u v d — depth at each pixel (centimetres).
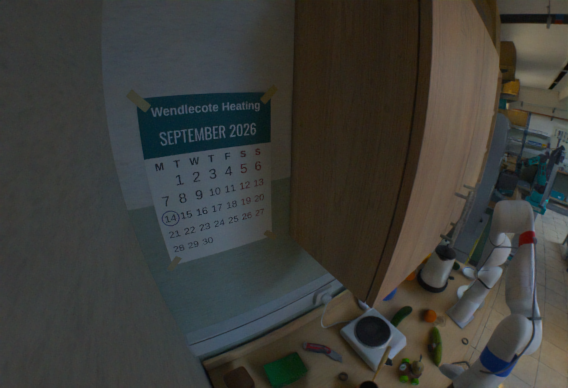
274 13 37.6
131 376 12.3
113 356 11.4
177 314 45.5
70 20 12.9
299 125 45.5
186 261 43.0
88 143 19.4
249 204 48.0
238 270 52.4
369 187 32.1
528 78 289.3
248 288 56.4
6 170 6.2
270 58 40.5
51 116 11.4
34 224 8.0
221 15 32.6
